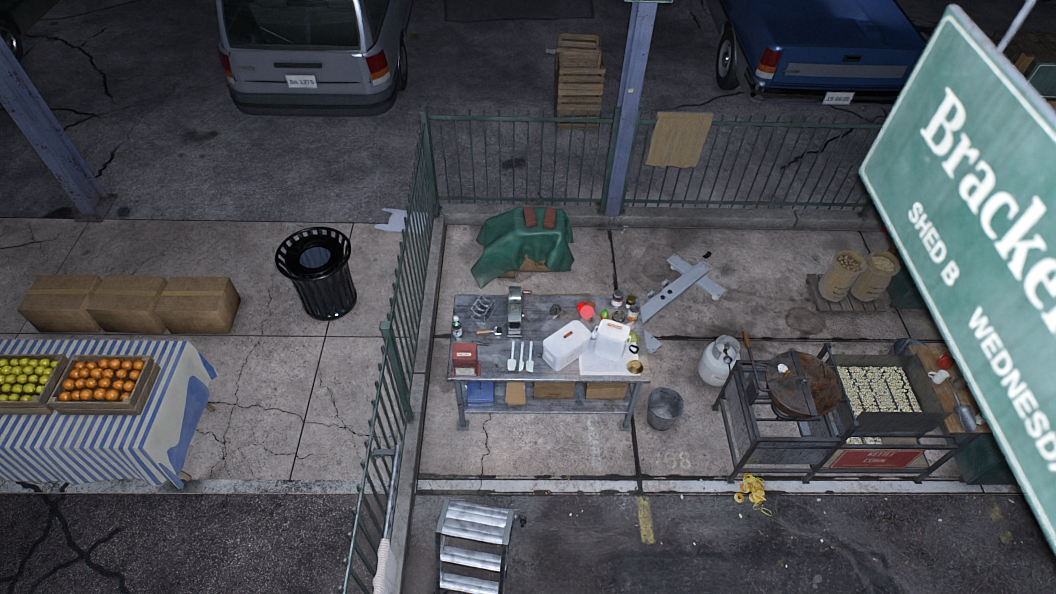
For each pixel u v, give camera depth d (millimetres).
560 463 4697
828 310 5646
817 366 4289
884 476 4713
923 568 4295
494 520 3657
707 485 4623
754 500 4530
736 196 6144
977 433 4019
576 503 4506
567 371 4295
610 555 4283
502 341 4436
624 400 4776
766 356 5374
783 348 5433
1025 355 1136
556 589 4134
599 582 4170
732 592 4157
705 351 5009
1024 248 1141
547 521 4417
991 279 1220
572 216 6225
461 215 6195
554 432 4857
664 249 6145
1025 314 1138
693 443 4835
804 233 6351
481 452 4732
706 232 6315
